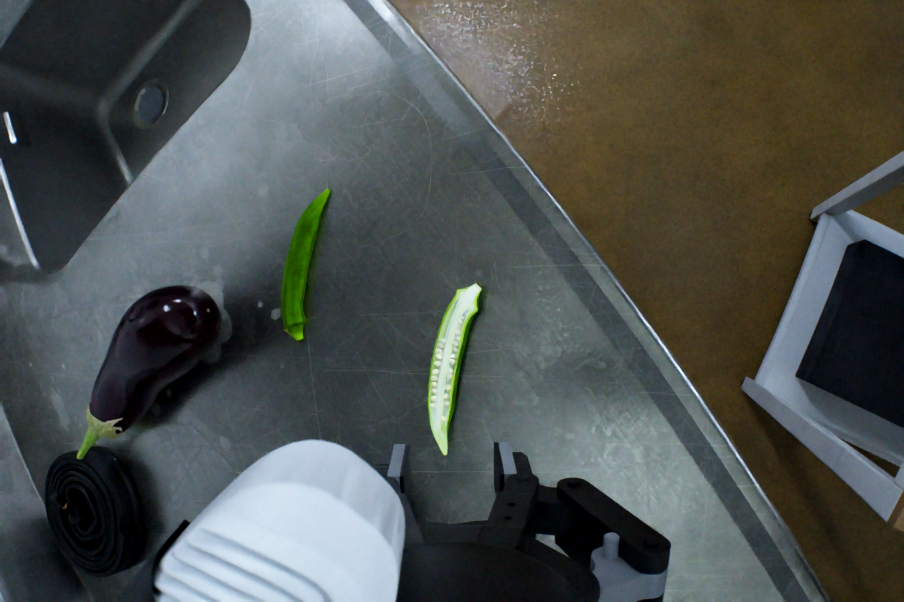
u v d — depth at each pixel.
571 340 0.429
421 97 0.473
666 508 0.401
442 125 0.466
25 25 0.714
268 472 0.078
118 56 0.875
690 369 1.213
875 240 0.947
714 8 1.187
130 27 0.841
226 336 0.539
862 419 0.952
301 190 0.511
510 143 0.442
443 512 0.462
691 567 0.392
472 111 0.450
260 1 0.534
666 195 1.234
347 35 0.498
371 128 0.488
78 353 0.618
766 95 1.151
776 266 1.148
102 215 0.818
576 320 0.428
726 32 1.179
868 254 0.872
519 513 0.185
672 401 0.398
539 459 0.436
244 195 0.533
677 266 1.225
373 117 0.488
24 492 0.635
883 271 0.862
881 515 0.383
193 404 0.553
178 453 0.561
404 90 0.478
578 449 0.425
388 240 0.481
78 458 0.562
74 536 0.587
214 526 0.073
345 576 0.070
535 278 0.439
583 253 0.419
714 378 1.193
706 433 0.386
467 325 0.448
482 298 0.453
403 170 0.477
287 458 0.081
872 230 0.949
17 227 0.669
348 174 0.495
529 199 0.435
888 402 0.854
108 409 0.524
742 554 0.379
